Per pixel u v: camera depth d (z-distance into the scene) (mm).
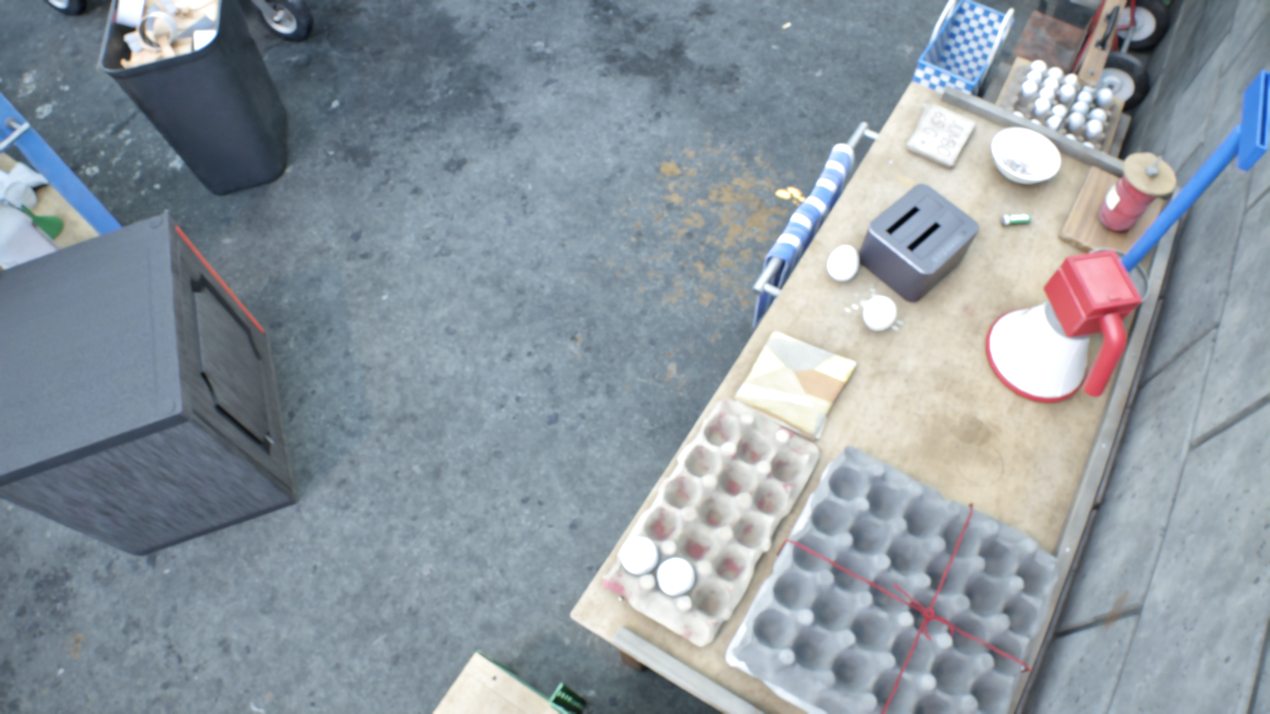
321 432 1691
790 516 951
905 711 758
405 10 2406
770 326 1084
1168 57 1955
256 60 1939
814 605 823
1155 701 595
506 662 1449
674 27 2324
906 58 2245
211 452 1310
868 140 2079
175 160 2116
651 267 1885
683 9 2367
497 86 2211
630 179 2023
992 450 985
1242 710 490
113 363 1226
